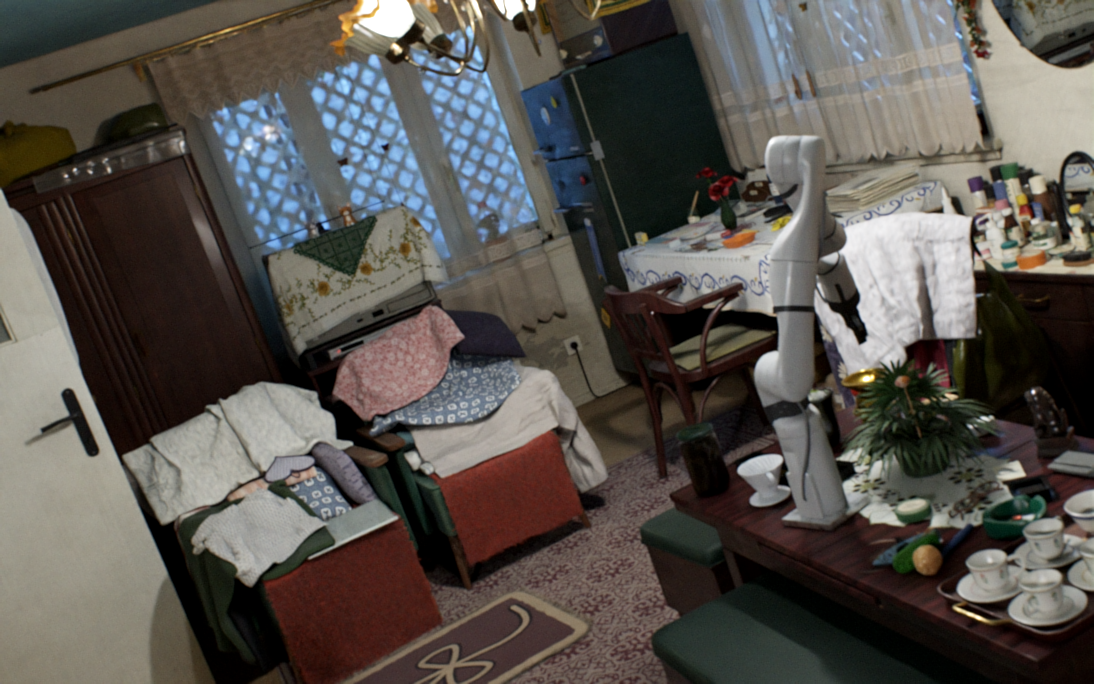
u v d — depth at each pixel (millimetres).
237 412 4457
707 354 4465
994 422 2594
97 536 4030
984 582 1959
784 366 2377
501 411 4536
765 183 5388
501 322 4974
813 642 2384
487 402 4618
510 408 4522
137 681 4097
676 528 3170
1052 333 3802
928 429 2508
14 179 5046
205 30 5550
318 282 5162
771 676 2320
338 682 4005
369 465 4219
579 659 3595
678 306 4266
